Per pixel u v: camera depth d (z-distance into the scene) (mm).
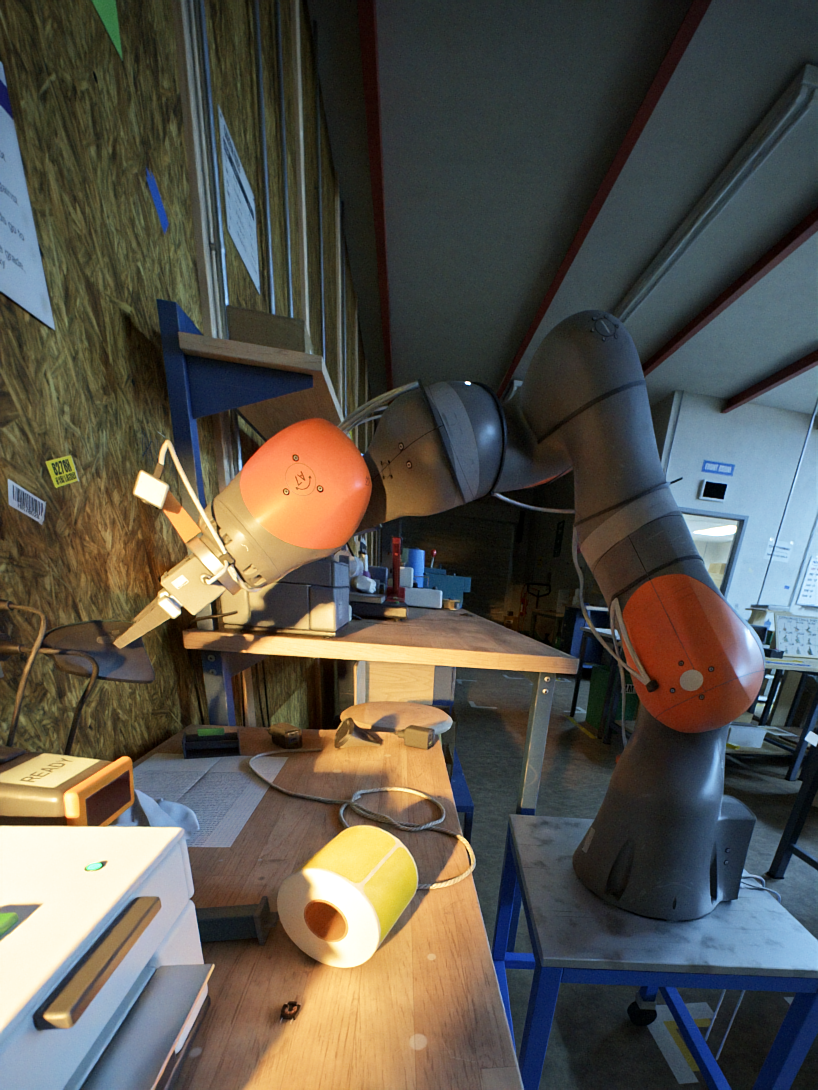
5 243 512
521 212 2820
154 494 466
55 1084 177
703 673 558
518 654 985
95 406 675
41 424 576
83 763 334
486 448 575
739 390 4801
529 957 1111
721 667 553
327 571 893
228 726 927
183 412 771
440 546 10260
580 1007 1236
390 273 3491
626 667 624
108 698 725
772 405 5070
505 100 2187
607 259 3140
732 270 3133
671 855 684
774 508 5520
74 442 634
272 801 643
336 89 2209
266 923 394
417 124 2340
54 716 612
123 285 732
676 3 1778
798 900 1798
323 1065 303
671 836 679
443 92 2177
